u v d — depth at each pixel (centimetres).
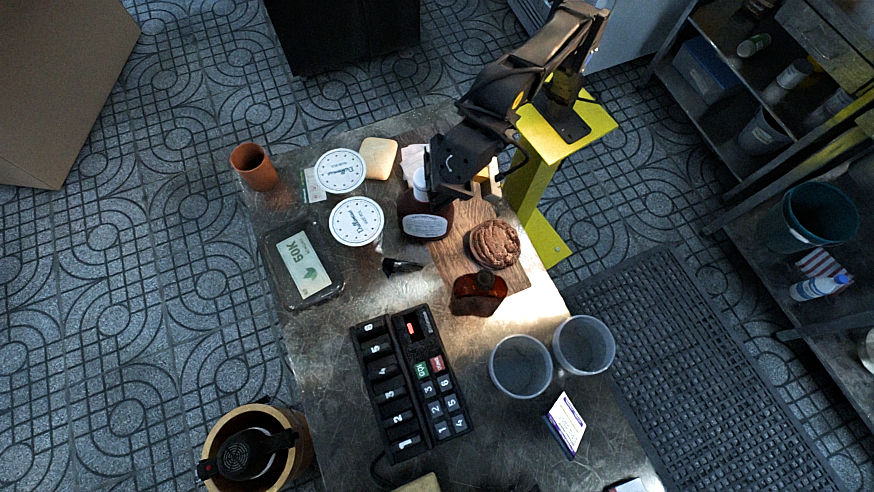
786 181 146.6
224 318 177.2
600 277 184.7
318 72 227.0
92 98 210.1
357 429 78.2
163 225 192.8
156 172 203.1
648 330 177.0
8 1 167.0
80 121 205.0
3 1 165.3
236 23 239.7
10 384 166.7
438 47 234.4
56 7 186.6
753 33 177.1
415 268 89.6
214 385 167.3
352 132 102.8
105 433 160.5
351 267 89.9
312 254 90.4
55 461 156.8
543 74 56.8
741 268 187.6
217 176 202.6
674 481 156.3
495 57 232.1
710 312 179.3
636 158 208.6
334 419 78.8
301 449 134.4
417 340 81.6
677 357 172.2
